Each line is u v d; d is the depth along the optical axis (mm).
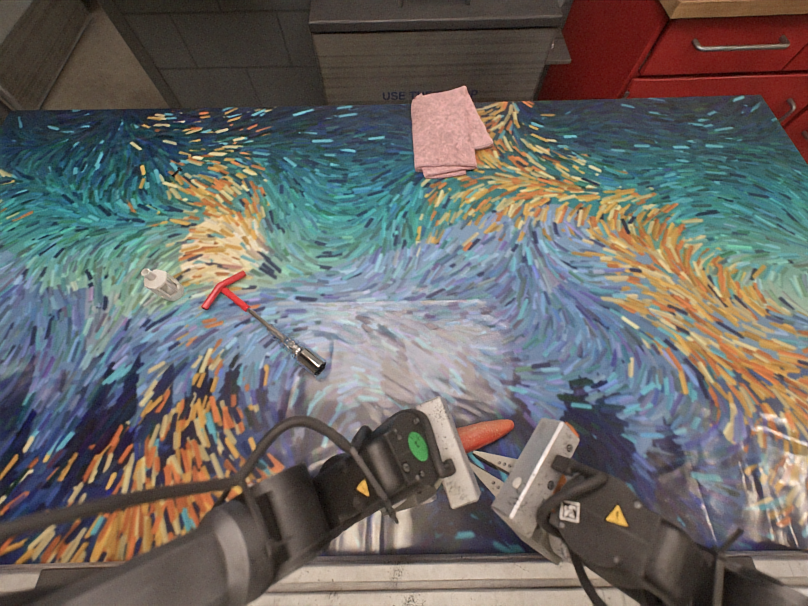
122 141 716
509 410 488
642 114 732
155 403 498
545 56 894
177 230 622
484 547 423
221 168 683
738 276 572
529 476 276
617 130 714
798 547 420
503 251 597
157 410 494
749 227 611
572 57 1314
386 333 537
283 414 489
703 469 455
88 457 469
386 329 540
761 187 648
